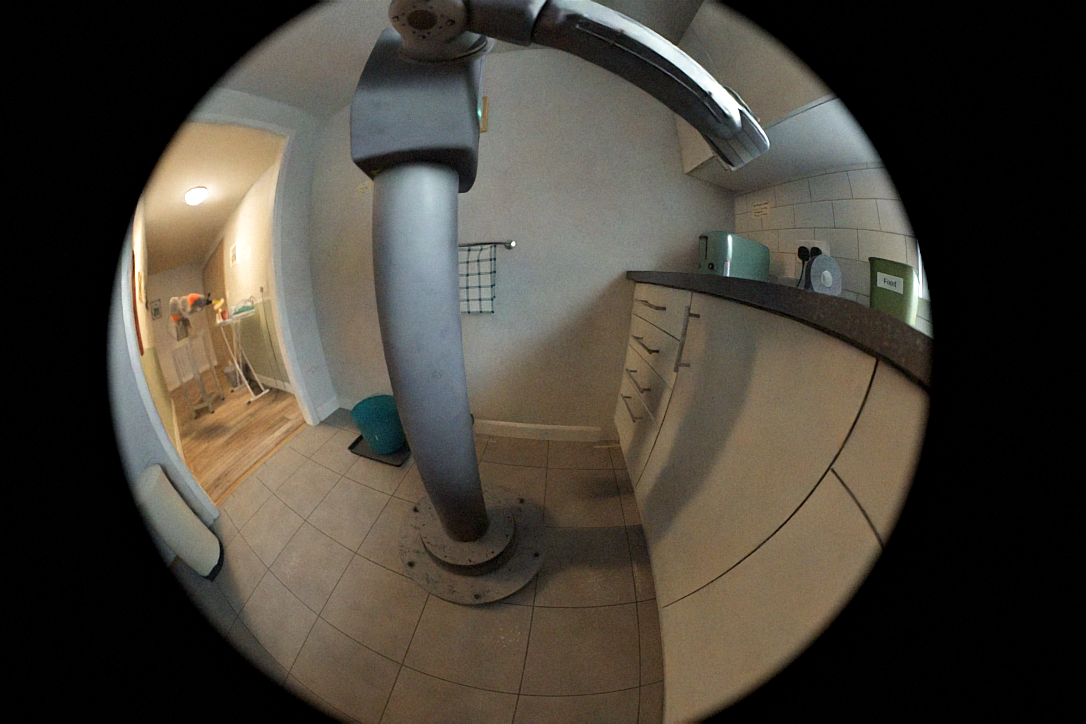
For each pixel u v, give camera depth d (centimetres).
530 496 88.5
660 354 67.0
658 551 43.2
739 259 51.4
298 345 107.4
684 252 82.0
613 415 115.6
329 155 78.2
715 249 55.1
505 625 36.8
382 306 31.9
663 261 85.5
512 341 108.6
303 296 107.3
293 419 120.0
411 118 17.0
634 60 8.5
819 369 12.8
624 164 72.1
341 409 141.7
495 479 97.7
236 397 127.2
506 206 86.9
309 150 69.5
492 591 45.9
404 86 13.1
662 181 71.7
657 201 76.0
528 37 8.2
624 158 70.9
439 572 50.3
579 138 70.3
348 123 69.1
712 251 56.8
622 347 102.3
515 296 100.9
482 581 49.1
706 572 22.5
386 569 49.5
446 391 38.6
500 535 59.0
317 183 86.0
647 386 76.1
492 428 126.7
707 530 28.6
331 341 125.1
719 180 58.4
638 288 86.6
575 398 114.8
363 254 101.6
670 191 72.8
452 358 38.3
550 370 111.2
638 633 28.0
